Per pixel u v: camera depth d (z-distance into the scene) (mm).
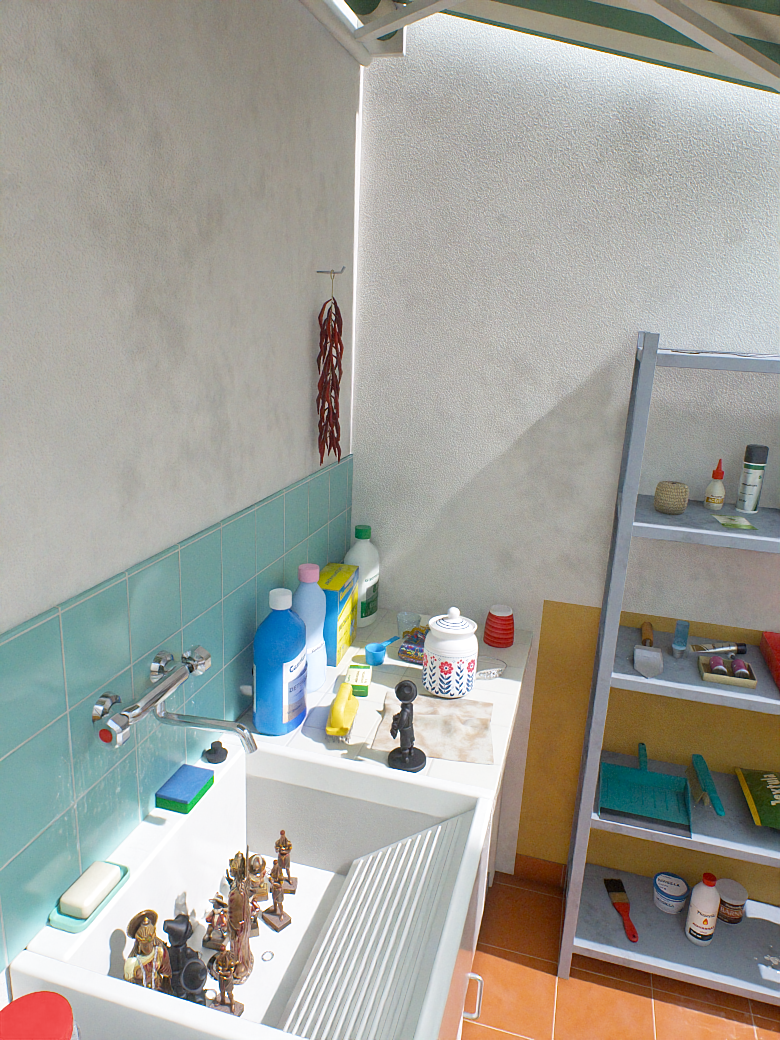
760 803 1848
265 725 1544
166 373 1192
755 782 1943
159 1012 929
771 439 1847
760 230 1741
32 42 850
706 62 1561
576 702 2163
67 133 920
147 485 1178
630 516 1650
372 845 1473
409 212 1948
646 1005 1939
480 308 1960
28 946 1013
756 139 1698
